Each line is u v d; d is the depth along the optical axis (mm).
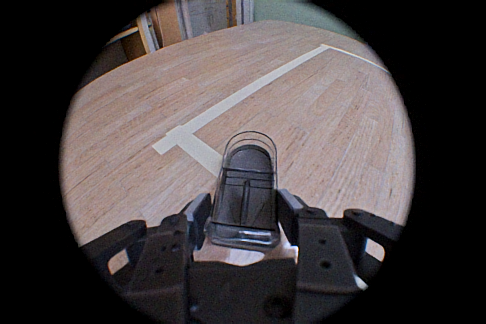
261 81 255
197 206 87
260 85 247
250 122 192
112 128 199
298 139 172
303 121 190
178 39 2185
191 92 242
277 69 284
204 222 94
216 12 2241
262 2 1155
